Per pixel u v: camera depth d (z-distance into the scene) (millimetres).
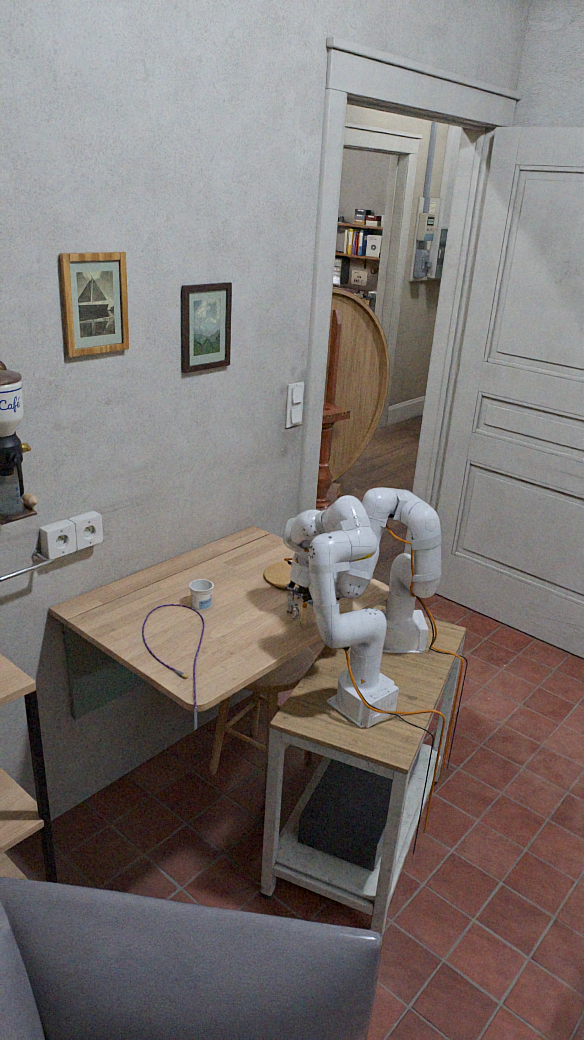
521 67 2930
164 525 2243
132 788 2421
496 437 3245
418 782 2314
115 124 1708
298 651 1911
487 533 3416
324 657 2084
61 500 1928
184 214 1935
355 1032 1239
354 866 2012
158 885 2095
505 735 2769
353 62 2200
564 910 2098
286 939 1195
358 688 1791
